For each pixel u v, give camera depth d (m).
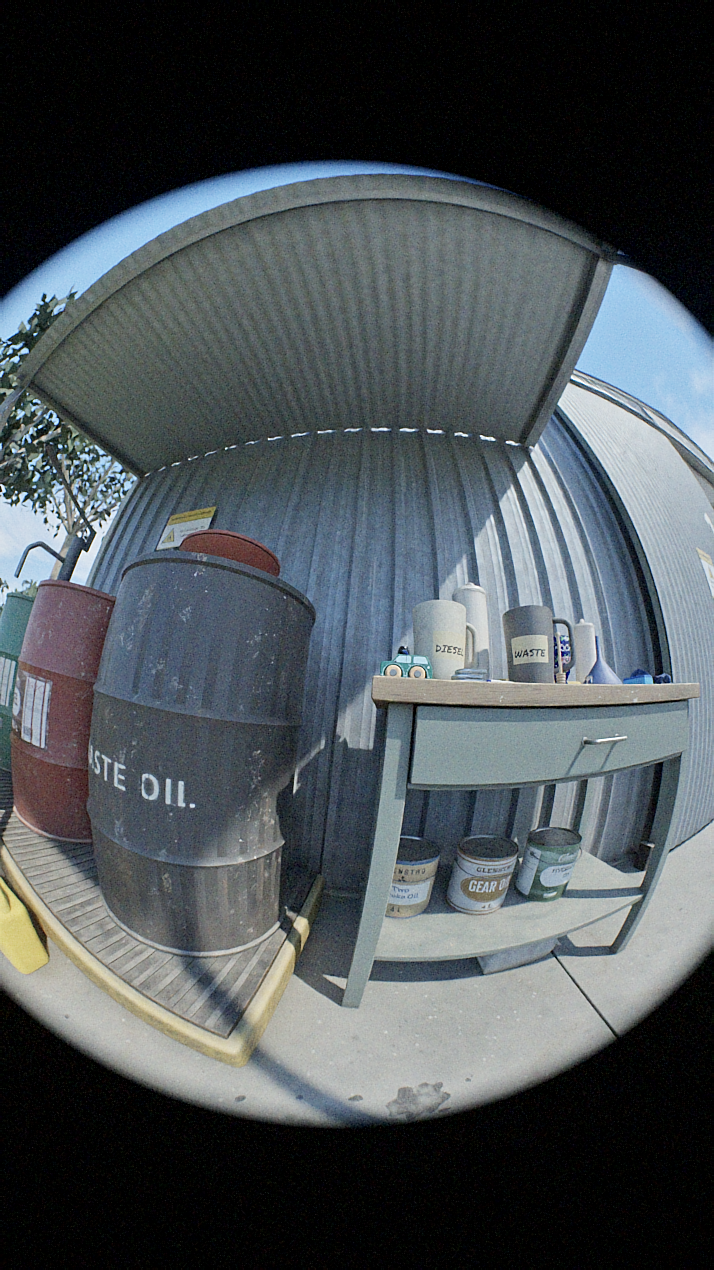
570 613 1.001
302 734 1.054
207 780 0.406
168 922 0.284
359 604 1.152
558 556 1.079
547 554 1.062
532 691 0.392
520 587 1.044
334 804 0.935
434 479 1.263
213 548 0.627
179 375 0.923
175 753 0.389
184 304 0.451
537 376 0.747
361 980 0.288
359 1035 0.157
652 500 0.846
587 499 1.126
